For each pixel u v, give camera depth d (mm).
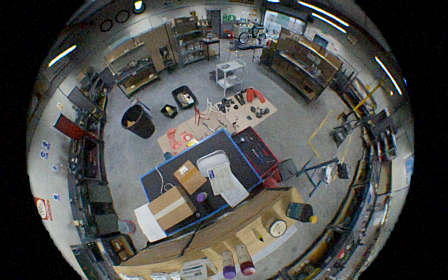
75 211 681
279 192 682
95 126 2283
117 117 2814
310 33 2839
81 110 1897
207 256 432
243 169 1053
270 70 3612
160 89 3193
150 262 404
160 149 2346
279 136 2446
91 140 1864
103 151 2314
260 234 484
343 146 2288
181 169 1052
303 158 2210
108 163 2170
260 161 1392
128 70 2532
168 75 3522
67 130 1062
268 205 632
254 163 1383
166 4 2043
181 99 2690
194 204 922
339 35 1515
